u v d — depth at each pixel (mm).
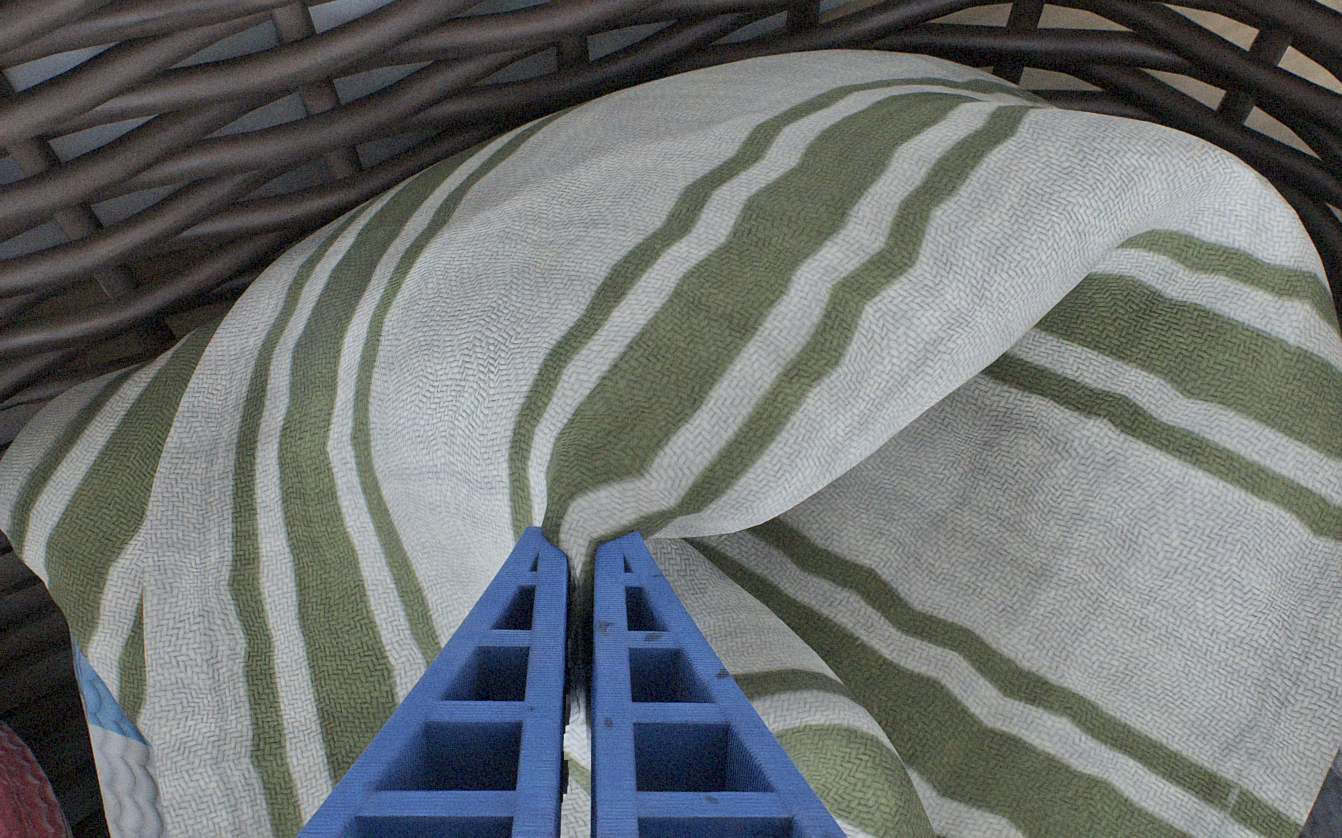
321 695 168
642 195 155
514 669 107
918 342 143
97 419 187
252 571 173
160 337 206
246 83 177
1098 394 171
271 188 230
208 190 190
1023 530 171
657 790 98
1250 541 164
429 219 171
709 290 141
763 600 169
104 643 171
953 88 183
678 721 97
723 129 163
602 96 186
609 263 147
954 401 181
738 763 95
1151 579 165
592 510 127
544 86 198
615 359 137
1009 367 179
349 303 171
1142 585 165
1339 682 164
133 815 168
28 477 182
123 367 206
